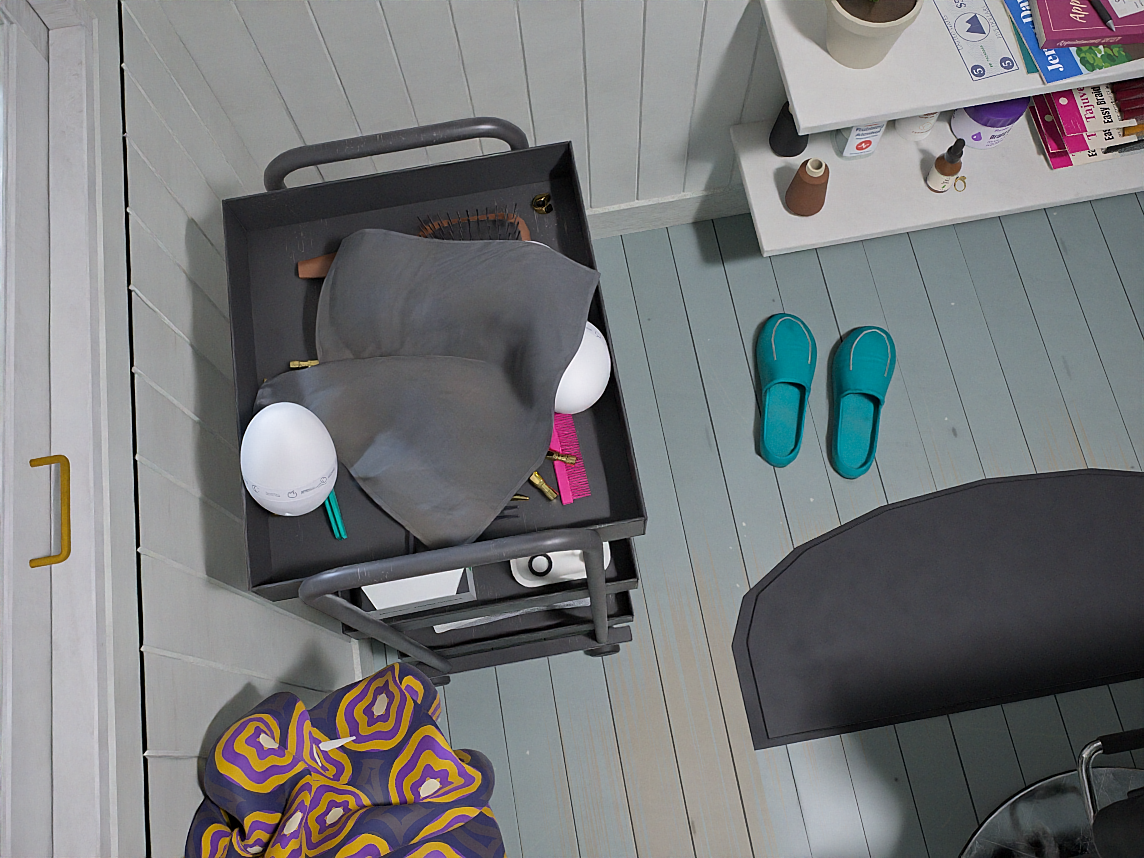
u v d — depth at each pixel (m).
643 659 1.589
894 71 1.233
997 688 1.548
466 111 1.434
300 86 1.324
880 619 1.587
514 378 0.918
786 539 1.643
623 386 1.737
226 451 1.107
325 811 0.894
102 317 0.866
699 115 1.542
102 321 0.864
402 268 0.899
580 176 1.644
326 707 0.952
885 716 1.541
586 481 0.916
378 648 1.607
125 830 0.744
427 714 0.903
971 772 1.520
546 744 1.553
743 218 1.834
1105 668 1.553
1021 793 1.500
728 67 1.444
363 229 0.914
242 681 1.030
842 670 1.564
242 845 0.854
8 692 0.699
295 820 0.843
